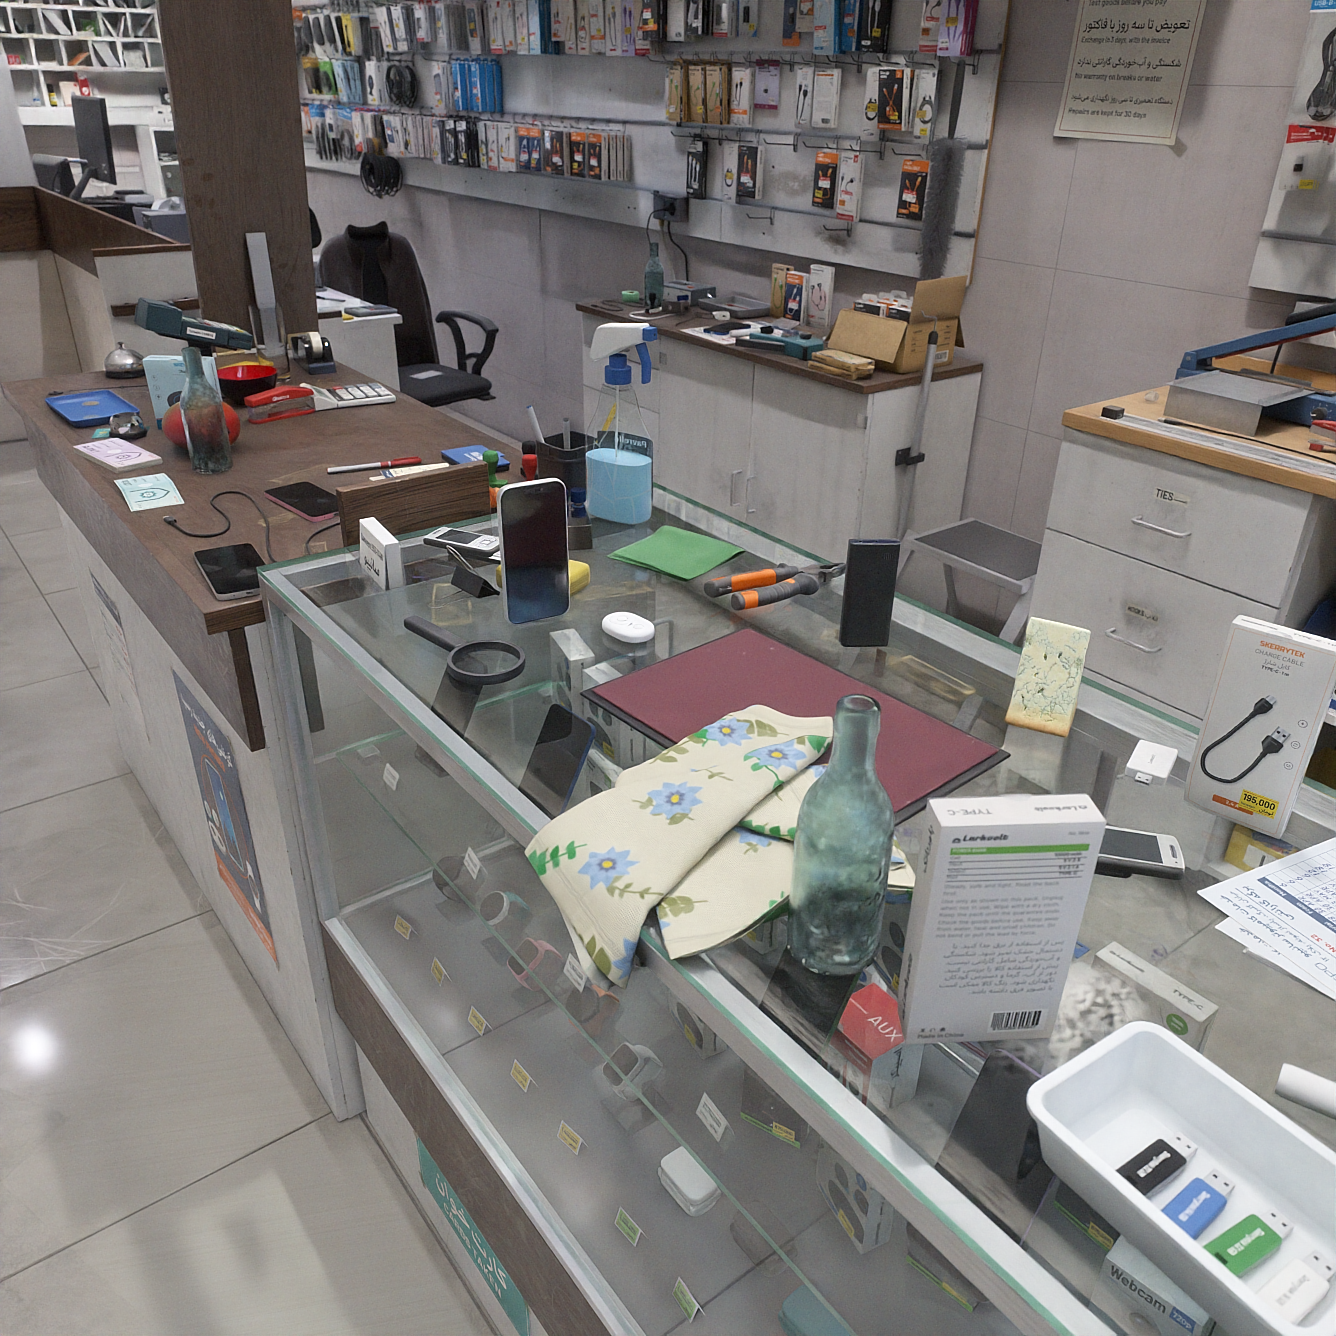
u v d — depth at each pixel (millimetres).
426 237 5098
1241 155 2219
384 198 5330
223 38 2100
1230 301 2316
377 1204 1603
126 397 2085
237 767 1573
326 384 2199
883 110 2772
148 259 3051
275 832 1491
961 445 2920
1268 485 1865
